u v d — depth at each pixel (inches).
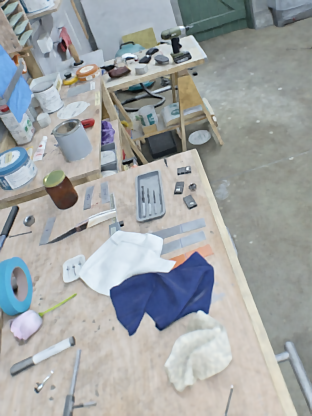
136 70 88.57
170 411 24.70
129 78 88.20
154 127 101.60
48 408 26.70
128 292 32.29
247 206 83.49
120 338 29.68
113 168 69.48
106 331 30.46
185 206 40.04
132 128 105.25
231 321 28.64
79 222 42.04
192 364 25.81
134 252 35.44
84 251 38.25
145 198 42.49
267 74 132.41
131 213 41.19
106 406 25.89
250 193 86.57
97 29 152.40
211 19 169.20
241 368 25.79
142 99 140.22
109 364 28.21
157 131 101.33
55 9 75.93
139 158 109.04
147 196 42.41
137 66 88.61
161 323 29.00
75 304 33.30
